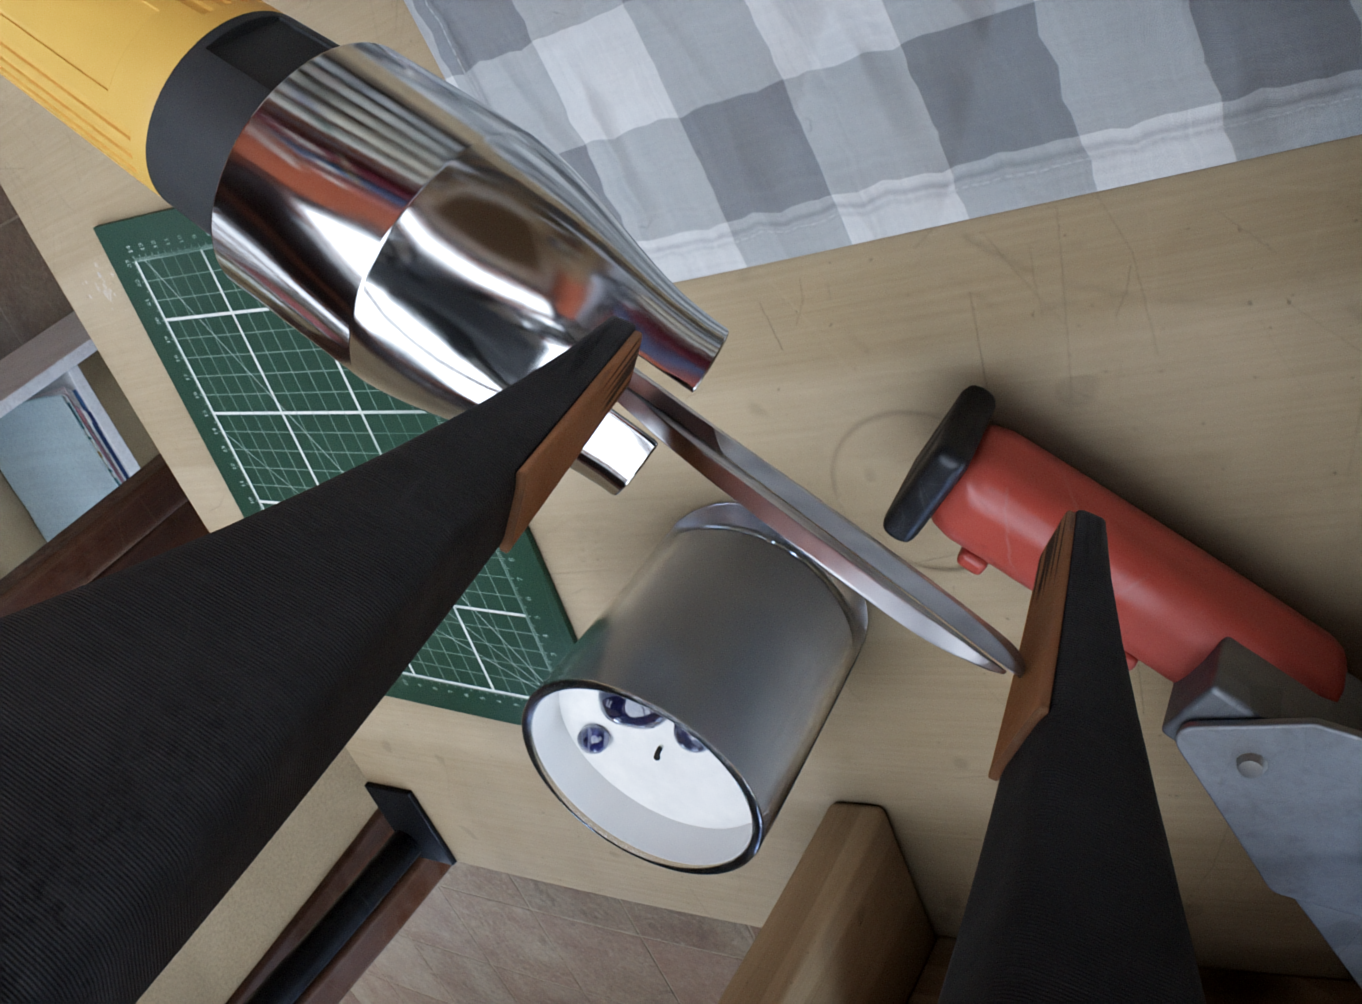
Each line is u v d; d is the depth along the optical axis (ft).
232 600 0.337
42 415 5.391
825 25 0.948
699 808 1.181
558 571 1.539
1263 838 0.814
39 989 0.240
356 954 2.930
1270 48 0.726
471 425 0.418
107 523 2.694
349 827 3.088
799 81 0.989
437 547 0.368
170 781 0.285
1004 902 0.281
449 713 1.898
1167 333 0.884
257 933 2.813
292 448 1.762
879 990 1.318
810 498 0.465
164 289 1.760
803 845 1.509
